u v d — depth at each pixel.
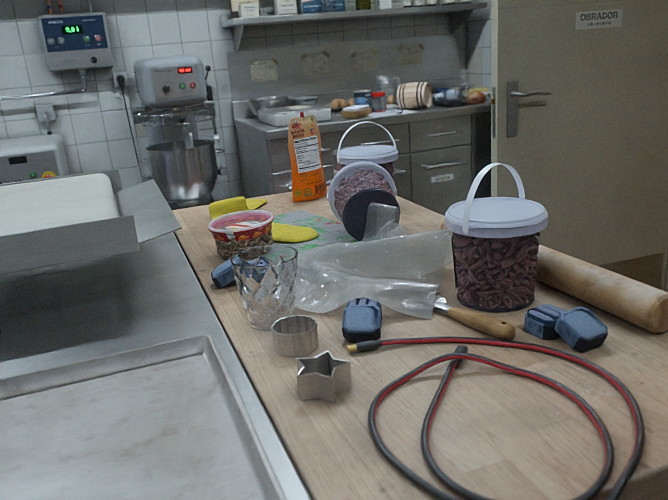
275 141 2.865
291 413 0.635
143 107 2.996
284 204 1.479
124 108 3.227
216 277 0.974
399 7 3.507
